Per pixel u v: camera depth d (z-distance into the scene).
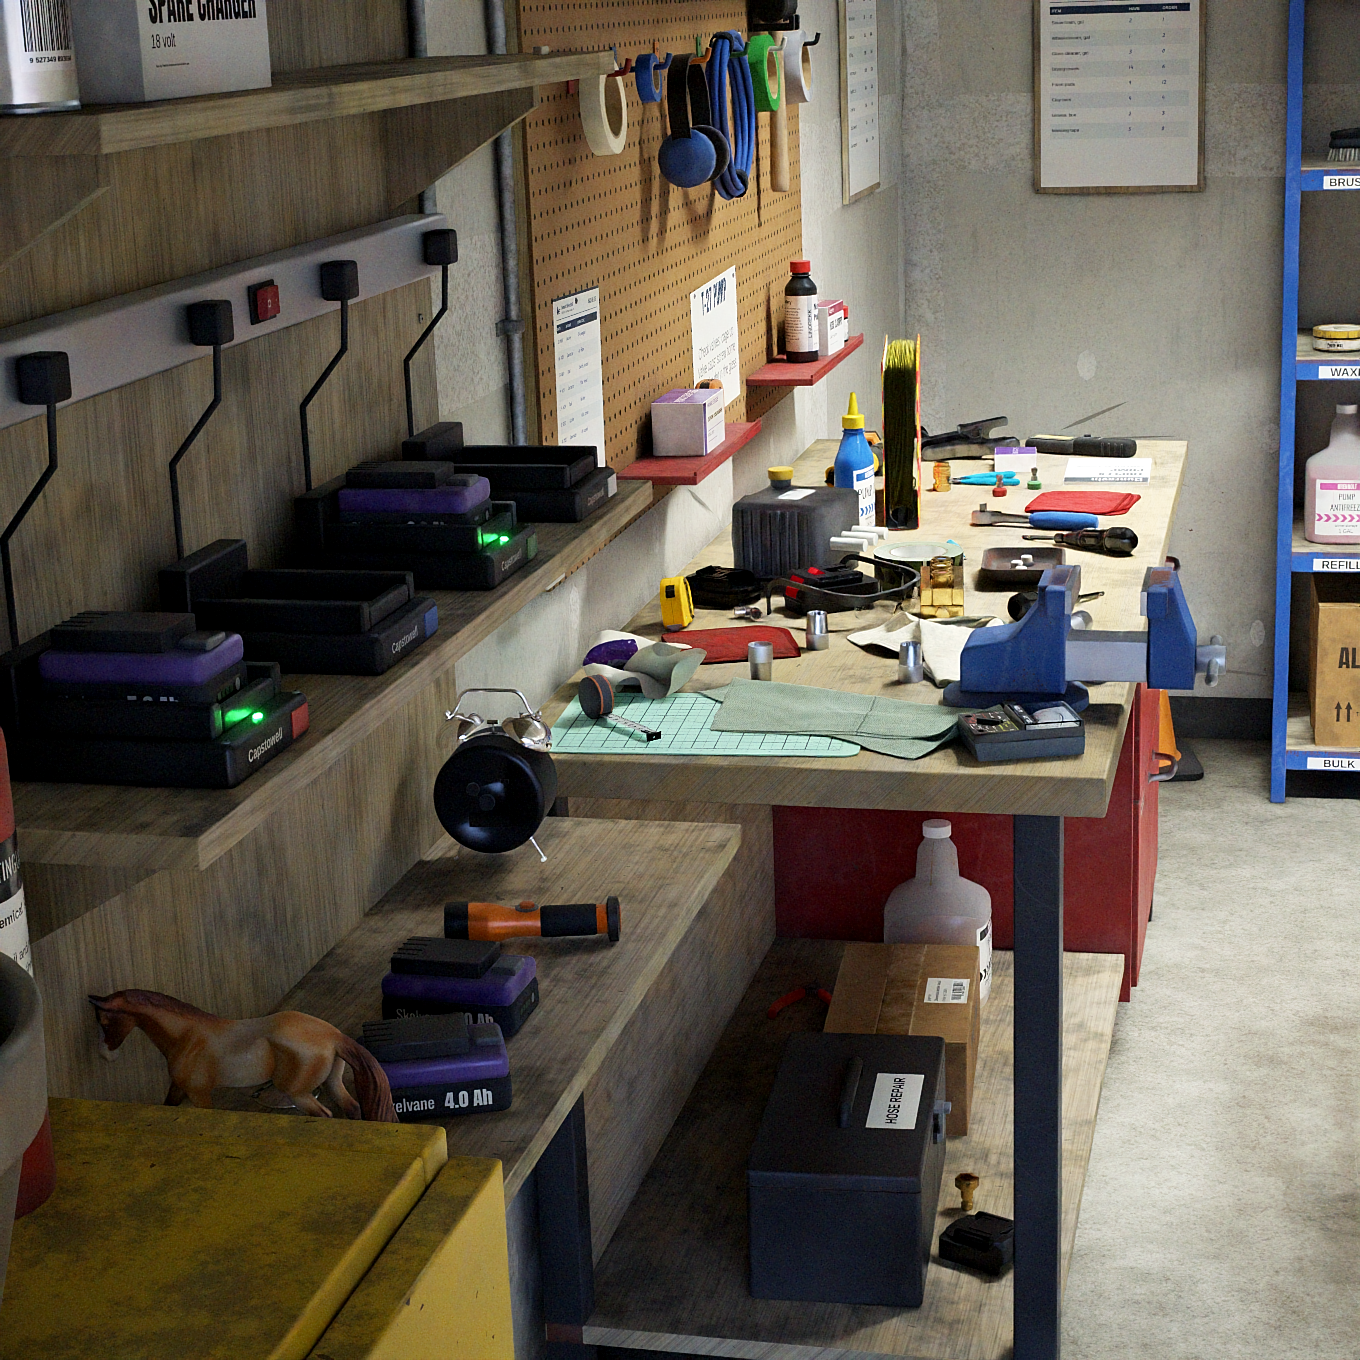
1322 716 5.281
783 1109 3.140
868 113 5.055
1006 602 3.383
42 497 1.737
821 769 2.701
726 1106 3.554
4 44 1.407
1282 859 4.986
